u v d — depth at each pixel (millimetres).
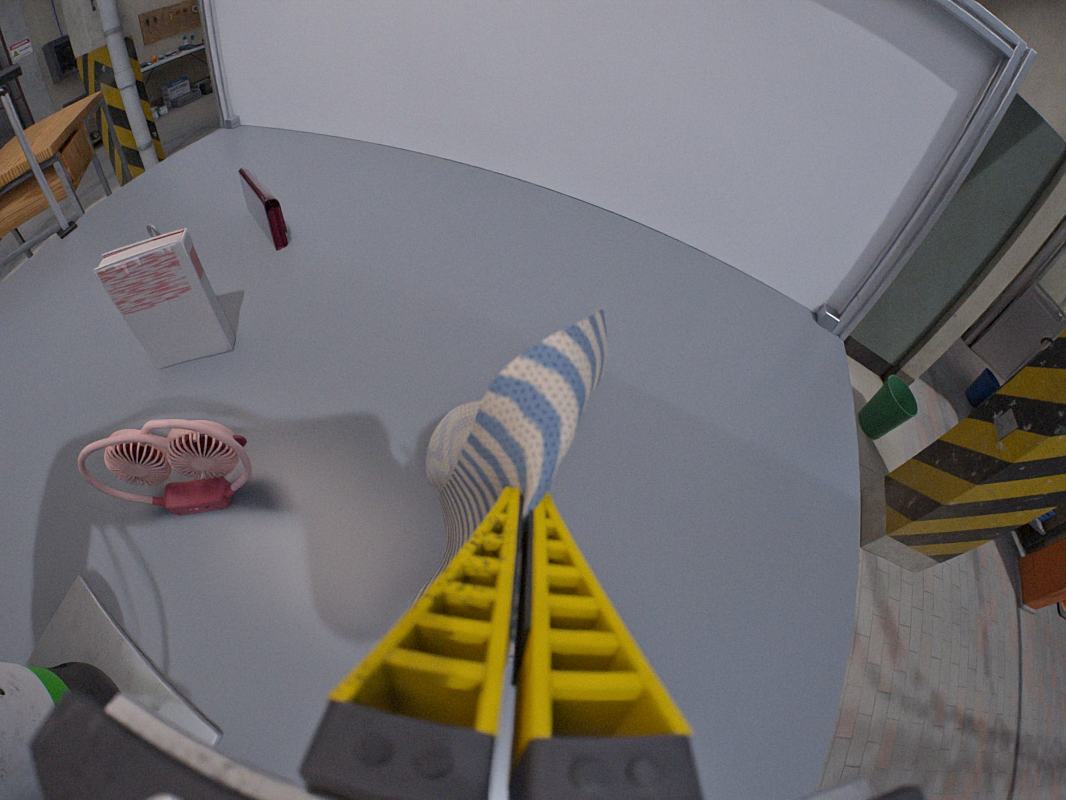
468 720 54
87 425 398
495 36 617
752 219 668
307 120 942
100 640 245
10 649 193
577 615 68
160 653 269
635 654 55
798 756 255
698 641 351
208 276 591
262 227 650
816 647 337
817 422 544
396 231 692
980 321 2154
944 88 289
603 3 495
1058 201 572
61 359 450
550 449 104
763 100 498
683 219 746
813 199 570
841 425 546
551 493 444
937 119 330
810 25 361
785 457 499
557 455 104
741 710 299
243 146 923
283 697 279
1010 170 706
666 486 461
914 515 939
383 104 828
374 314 570
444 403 498
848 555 410
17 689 112
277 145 918
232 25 744
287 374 496
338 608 344
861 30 317
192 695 254
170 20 2932
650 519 435
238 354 504
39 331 475
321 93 857
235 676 279
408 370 520
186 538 351
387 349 536
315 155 875
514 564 80
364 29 682
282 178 799
